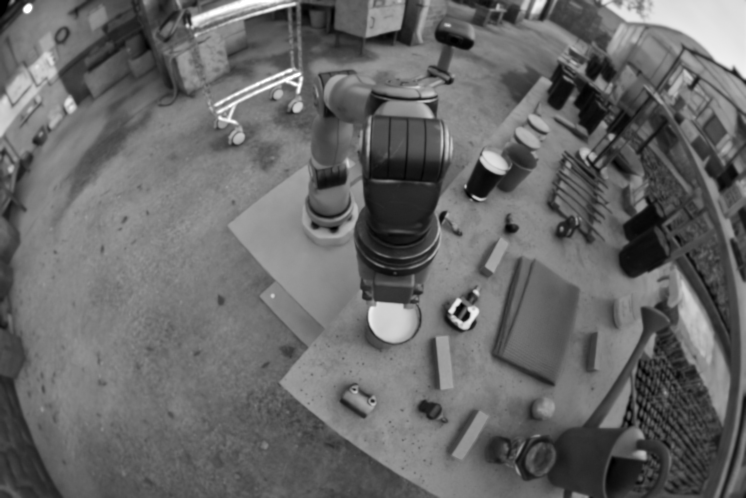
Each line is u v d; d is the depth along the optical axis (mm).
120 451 748
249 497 839
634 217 664
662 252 485
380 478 976
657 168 2464
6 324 615
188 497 757
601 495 231
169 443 867
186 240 1334
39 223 1137
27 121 1084
